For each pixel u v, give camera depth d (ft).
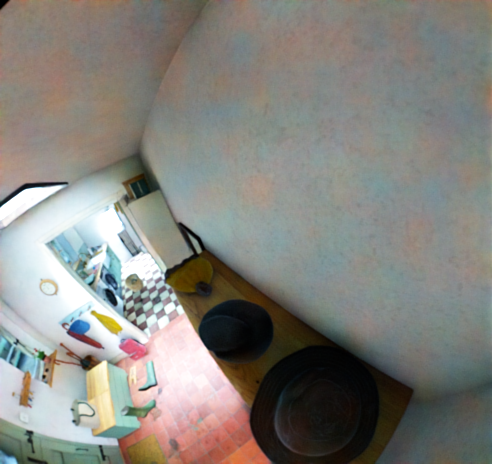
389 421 0.519
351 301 0.816
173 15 0.367
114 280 9.782
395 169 0.374
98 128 1.336
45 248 3.030
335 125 0.443
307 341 1.259
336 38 0.252
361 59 0.255
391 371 0.767
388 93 0.269
